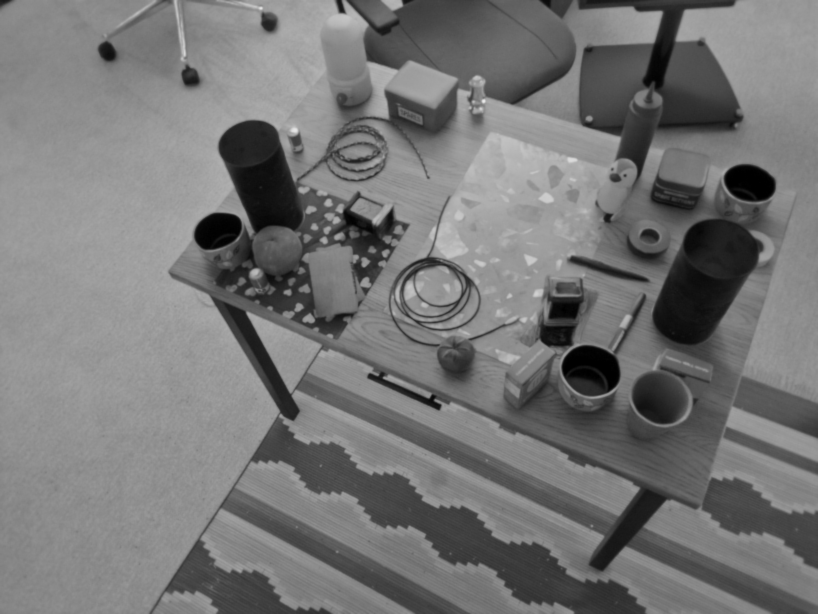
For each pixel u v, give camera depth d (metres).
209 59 2.674
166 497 1.819
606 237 1.231
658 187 1.230
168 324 2.085
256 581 1.692
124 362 2.030
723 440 1.788
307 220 1.295
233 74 2.622
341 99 1.403
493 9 1.993
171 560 1.737
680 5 2.029
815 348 1.903
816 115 2.322
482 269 1.214
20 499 1.843
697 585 1.621
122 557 1.749
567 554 1.675
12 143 2.518
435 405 1.153
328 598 1.662
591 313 1.157
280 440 1.871
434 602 1.641
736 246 1.014
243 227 1.214
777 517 1.684
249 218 1.246
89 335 2.085
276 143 1.186
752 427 1.800
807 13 2.574
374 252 1.248
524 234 1.245
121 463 1.874
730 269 1.051
